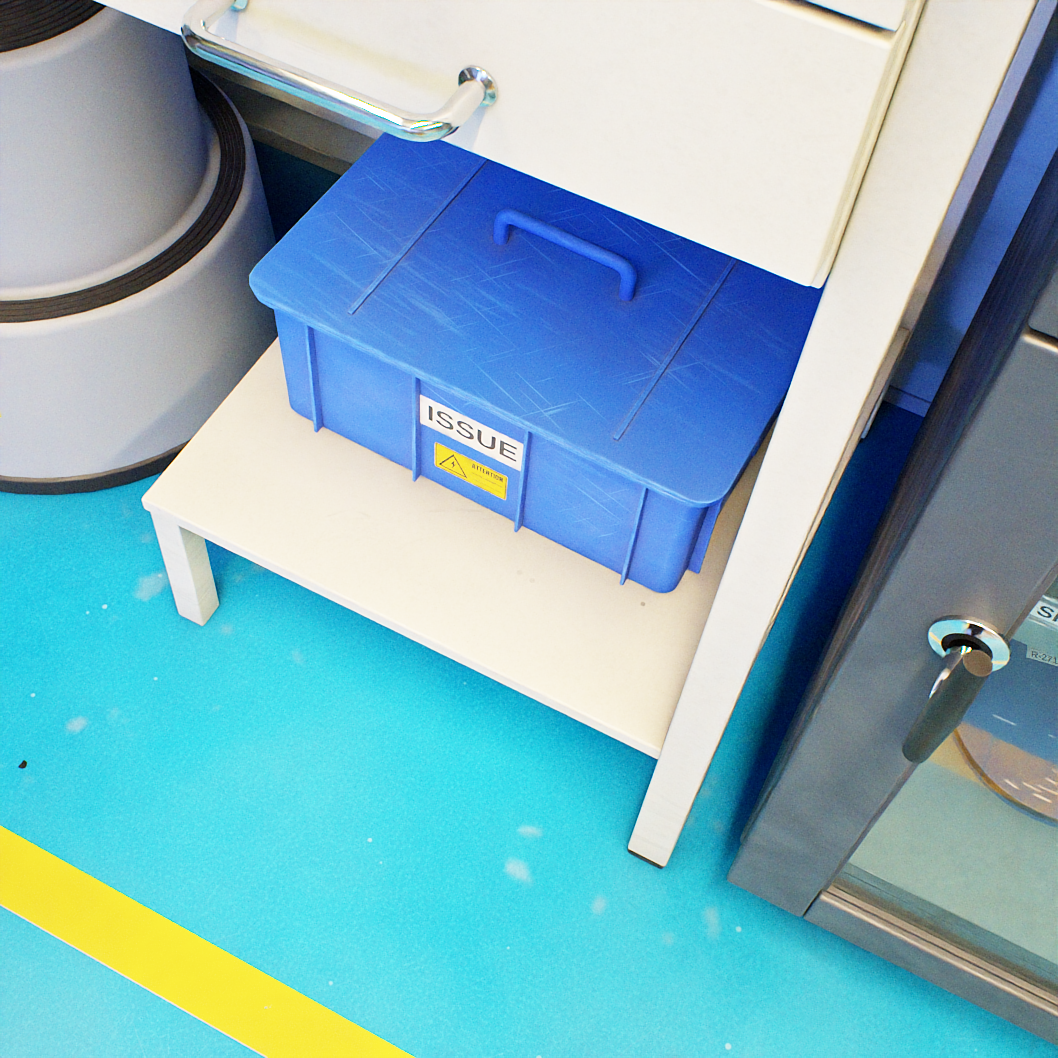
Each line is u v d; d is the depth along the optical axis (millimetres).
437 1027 976
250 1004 976
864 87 440
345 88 502
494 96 513
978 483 559
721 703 822
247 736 1092
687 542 925
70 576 1162
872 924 908
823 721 749
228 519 996
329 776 1077
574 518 962
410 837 1054
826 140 462
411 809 1067
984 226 1139
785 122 464
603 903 1035
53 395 1115
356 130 1306
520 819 1068
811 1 427
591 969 1007
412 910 1022
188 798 1059
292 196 1438
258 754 1084
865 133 462
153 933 999
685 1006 997
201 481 1013
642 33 464
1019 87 961
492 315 933
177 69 1068
